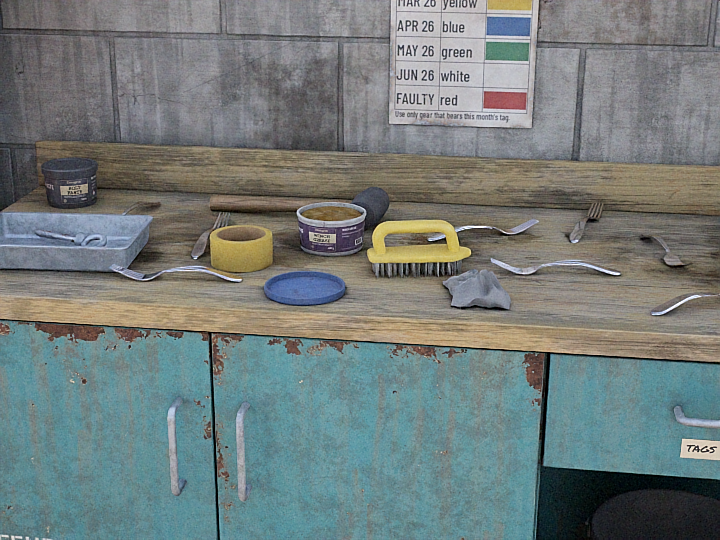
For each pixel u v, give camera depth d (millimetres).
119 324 1683
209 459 1752
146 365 1713
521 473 1684
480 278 1673
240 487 1707
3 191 2346
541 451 1706
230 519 1783
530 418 1652
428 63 2130
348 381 1674
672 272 1803
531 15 2075
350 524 1755
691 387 1601
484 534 1727
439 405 1666
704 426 1571
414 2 2097
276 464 1738
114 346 1710
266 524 1777
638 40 2067
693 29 2047
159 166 2220
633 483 2304
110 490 1797
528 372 1629
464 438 1678
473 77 2127
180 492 1739
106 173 2241
